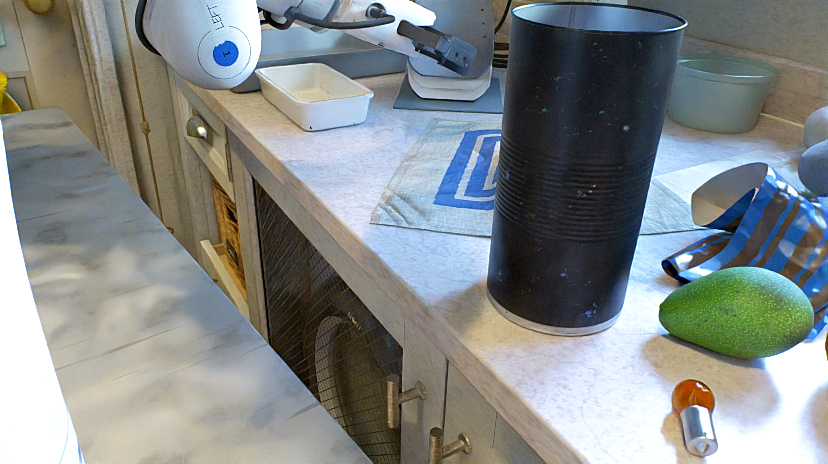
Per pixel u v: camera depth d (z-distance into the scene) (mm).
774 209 475
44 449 142
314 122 769
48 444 143
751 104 788
